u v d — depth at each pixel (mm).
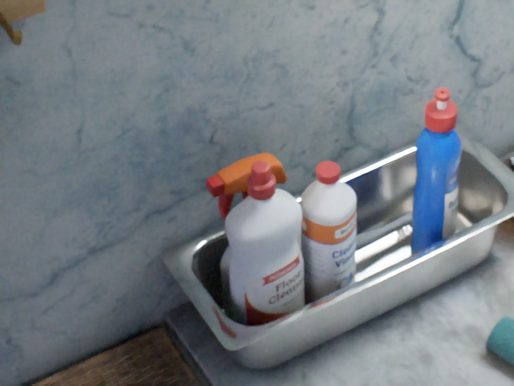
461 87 1656
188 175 1466
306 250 1481
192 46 1361
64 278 1445
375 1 1479
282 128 1510
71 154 1349
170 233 1502
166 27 1327
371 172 1622
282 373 1499
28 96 1276
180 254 1506
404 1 1506
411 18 1530
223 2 1352
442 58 1603
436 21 1558
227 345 1396
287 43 1437
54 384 1496
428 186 1514
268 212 1381
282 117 1500
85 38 1276
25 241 1381
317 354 1521
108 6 1270
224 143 1470
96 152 1368
